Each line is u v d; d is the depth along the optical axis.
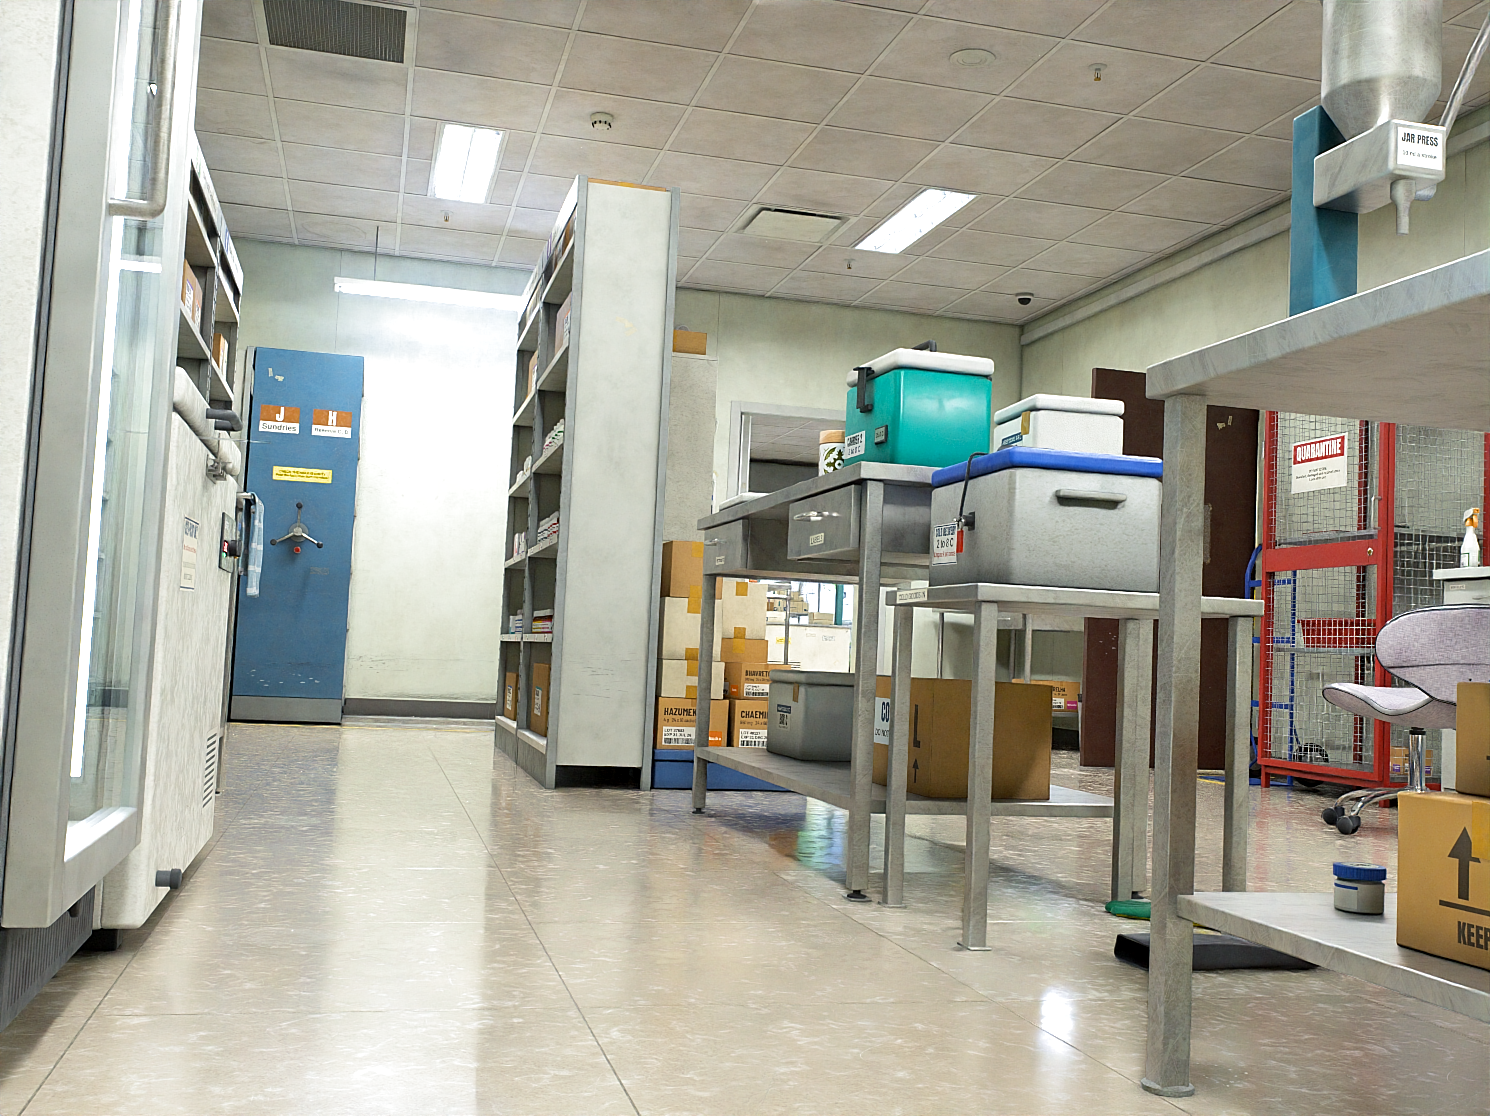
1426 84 1.581
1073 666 9.237
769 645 12.927
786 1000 2.031
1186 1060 1.671
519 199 7.920
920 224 8.107
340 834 3.518
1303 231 1.706
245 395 7.743
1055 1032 1.923
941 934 2.581
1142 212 7.645
